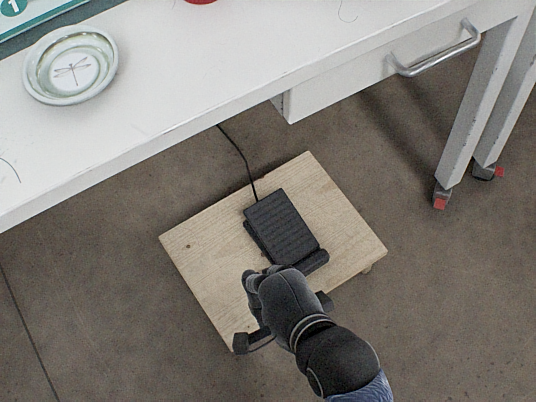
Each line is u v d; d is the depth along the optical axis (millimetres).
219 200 1422
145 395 1241
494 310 1296
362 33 667
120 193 1436
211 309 1220
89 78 639
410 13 678
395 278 1334
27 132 624
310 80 707
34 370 1265
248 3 688
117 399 1238
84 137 619
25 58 636
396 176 1437
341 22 674
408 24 684
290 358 1268
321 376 707
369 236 1277
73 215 1415
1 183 600
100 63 646
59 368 1266
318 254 1231
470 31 760
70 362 1272
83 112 632
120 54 663
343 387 698
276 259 1222
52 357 1276
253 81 642
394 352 1266
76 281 1348
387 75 783
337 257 1260
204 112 629
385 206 1406
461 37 801
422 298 1313
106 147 613
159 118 626
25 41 675
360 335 1284
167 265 1359
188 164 1463
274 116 1513
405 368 1252
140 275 1351
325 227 1288
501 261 1343
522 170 1437
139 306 1321
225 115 648
